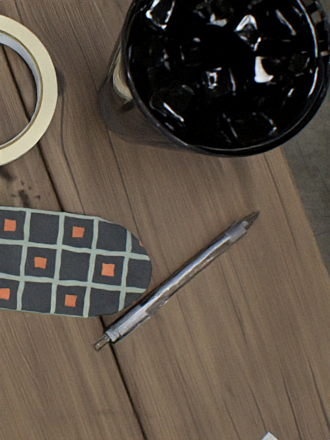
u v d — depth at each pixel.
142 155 0.378
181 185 0.377
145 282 0.369
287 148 1.298
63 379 0.373
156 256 0.376
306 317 0.374
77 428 0.372
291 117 0.235
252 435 0.371
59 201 0.380
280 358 0.373
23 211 0.373
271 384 0.372
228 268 0.375
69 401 0.373
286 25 0.231
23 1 0.382
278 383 0.372
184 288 0.375
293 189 0.377
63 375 0.373
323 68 0.231
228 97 0.235
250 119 0.226
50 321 0.375
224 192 0.377
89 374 0.373
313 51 0.236
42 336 0.374
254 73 0.232
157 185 0.377
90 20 0.381
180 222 0.376
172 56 0.236
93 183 0.378
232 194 0.377
